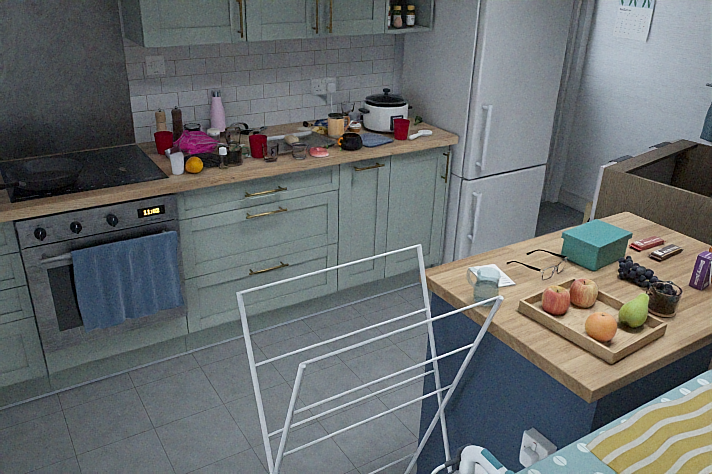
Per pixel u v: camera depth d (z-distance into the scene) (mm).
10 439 2504
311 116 3495
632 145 4324
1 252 2357
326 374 2930
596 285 1762
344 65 3483
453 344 1929
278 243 3015
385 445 2531
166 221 2617
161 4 2565
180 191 2641
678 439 1358
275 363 2995
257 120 3332
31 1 2592
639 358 1569
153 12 2553
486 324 1647
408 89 3637
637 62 4165
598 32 4367
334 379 2899
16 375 2569
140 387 2810
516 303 1791
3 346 2504
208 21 2691
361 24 3076
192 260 2796
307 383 2868
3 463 2391
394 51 3621
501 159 3428
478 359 1839
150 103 3004
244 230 2888
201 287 2873
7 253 2370
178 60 2996
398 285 3641
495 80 3184
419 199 3392
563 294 1705
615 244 1992
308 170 2938
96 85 2847
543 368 1572
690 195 2667
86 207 2420
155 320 2764
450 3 3191
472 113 3221
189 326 2919
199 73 3073
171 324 2864
